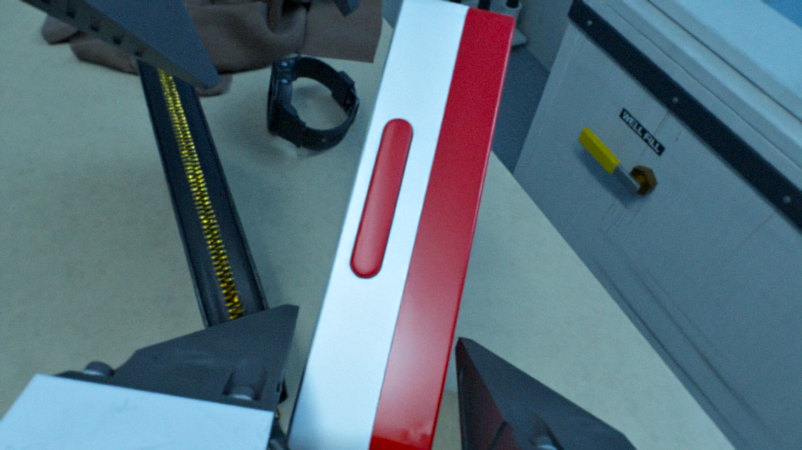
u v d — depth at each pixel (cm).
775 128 54.6
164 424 9.5
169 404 9.8
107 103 42.1
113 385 10.2
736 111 57.7
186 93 27.7
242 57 44.8
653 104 67.1
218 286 21.6
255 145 40.7
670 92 63.7
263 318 15.1
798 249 56.4
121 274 33.4
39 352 30.1
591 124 78.0
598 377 31.9
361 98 44.8
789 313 59.5
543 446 11.6
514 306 34.2
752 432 69.3
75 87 42.8
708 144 61.3
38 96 41.9
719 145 60.1
